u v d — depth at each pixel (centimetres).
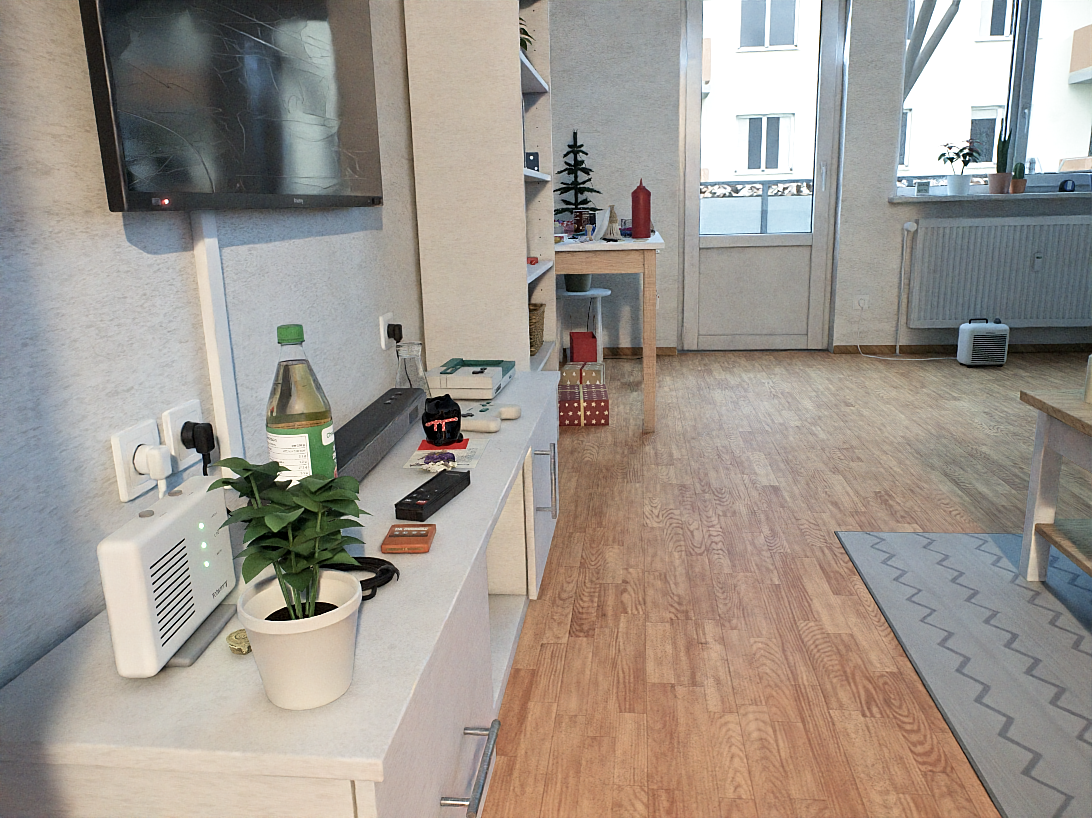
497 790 130.3
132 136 92.2
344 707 74.5
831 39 451.3
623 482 271.7
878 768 132.6
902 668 160.5
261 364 137.7
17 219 83.4
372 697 75.9
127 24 91.2
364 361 189.6
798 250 482.6
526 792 129.6
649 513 244.1
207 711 74.4
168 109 99.2
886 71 443.3
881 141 452.0
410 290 227.9
